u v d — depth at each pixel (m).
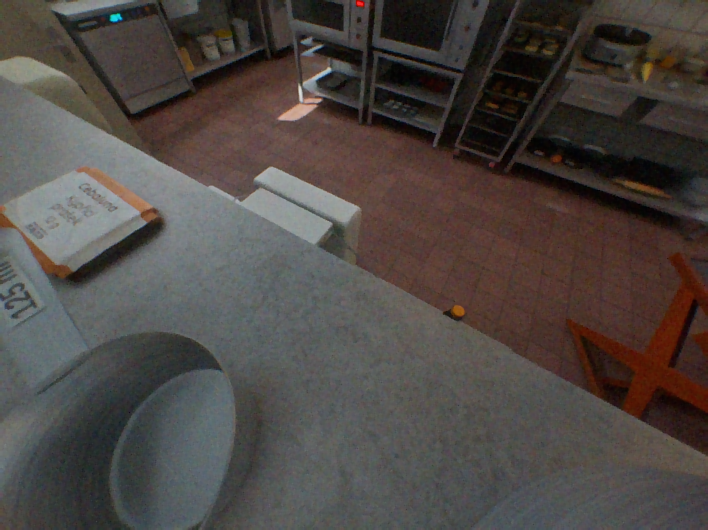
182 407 0.109
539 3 2.023
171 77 2.796
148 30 2.457
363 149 2.638
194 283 0.143
